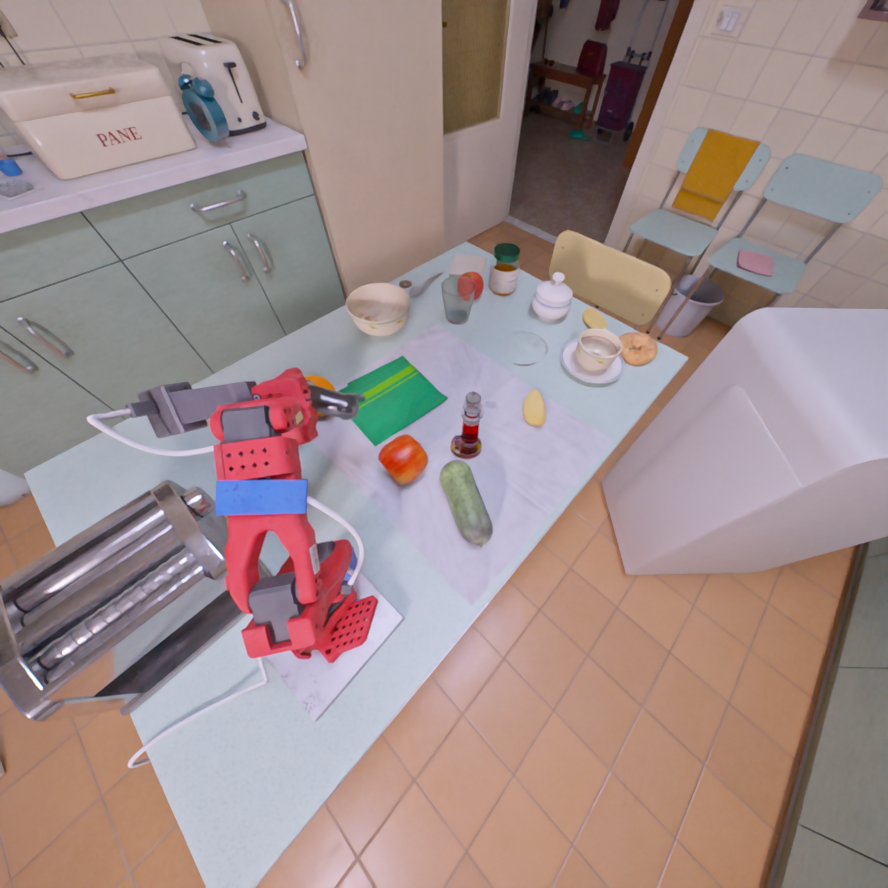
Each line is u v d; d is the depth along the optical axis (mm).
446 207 2185
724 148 1582
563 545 1314
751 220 1665
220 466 243
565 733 1010
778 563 1140
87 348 1103
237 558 249
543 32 3773
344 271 1583
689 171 1709
